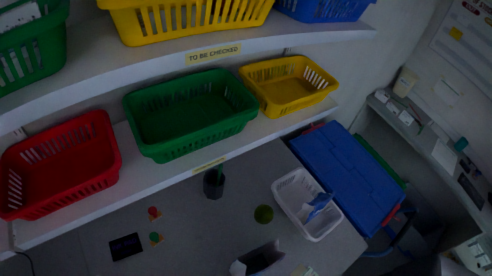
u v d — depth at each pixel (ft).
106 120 1.367
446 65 3.943
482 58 3.032
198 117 1.752
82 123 1.386
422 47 4.300
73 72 0.705
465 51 3.361
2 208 0.893
